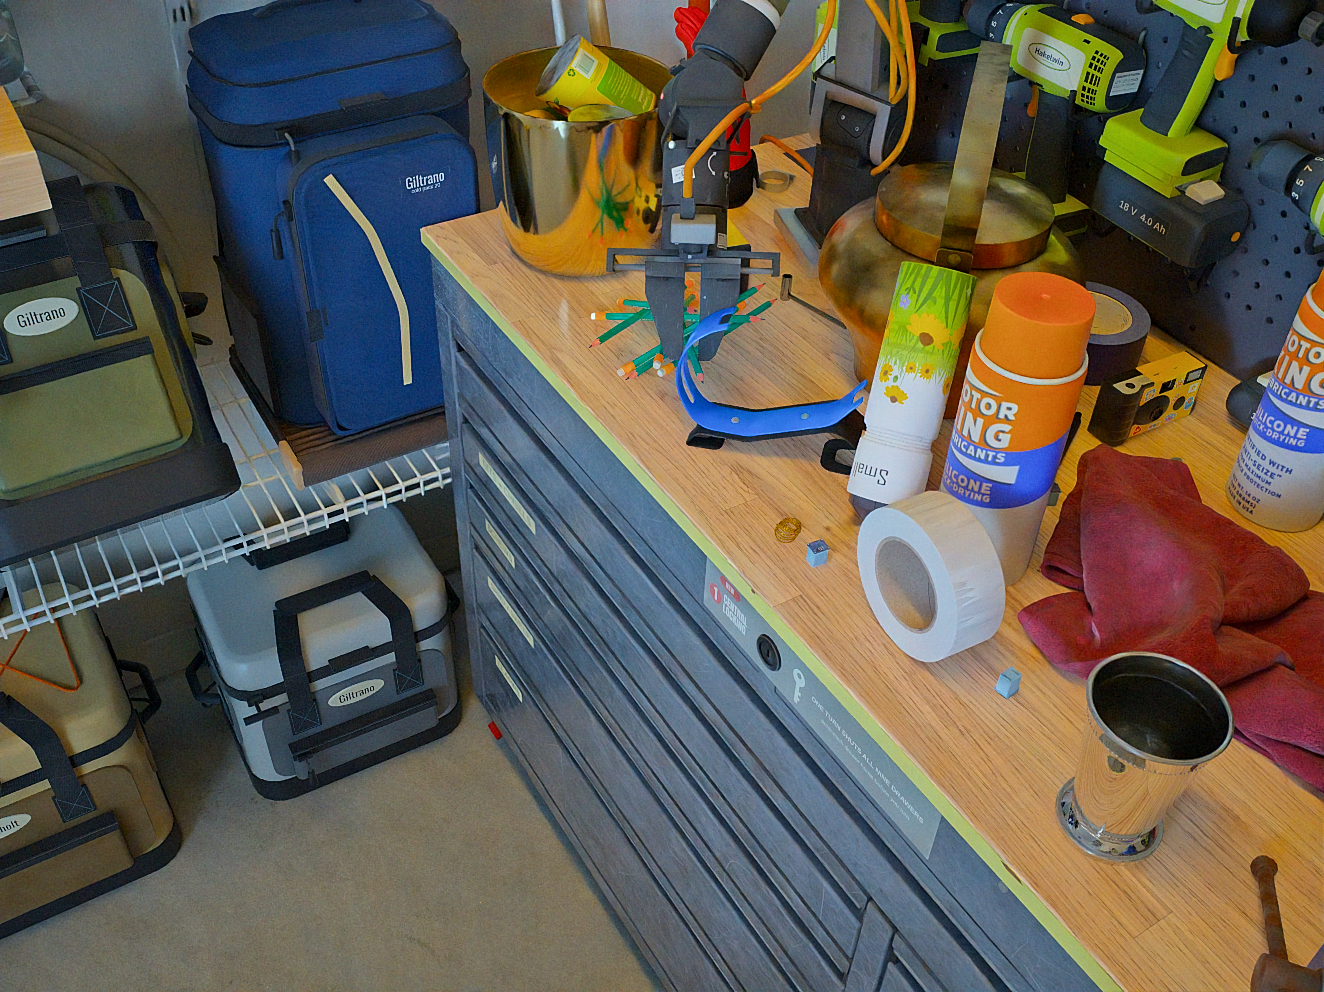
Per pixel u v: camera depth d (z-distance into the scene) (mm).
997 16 1273
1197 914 773
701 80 1029
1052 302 854
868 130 1277
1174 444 1143
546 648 1546
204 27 1355
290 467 1526
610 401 1166
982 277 1051
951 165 1134
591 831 1624
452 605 1946
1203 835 818
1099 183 1197
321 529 1890
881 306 1067
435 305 1471
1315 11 992
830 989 1125
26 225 1227
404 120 1390
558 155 1212
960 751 867
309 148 1332
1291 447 1004
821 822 1032
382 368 1495
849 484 1023
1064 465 1114
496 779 1923
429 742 1965
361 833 1840
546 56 1337
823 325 1277
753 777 1148
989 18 1285
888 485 996
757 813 1140
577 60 1239
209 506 1921
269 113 1313
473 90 1751
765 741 1075
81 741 1563
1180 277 1251
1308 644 927
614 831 1537
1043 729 883
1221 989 734
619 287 1321
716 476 1087
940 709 895
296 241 1357
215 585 1791
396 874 1790
